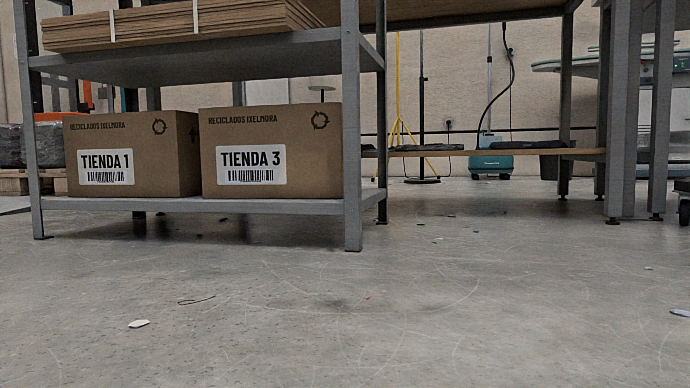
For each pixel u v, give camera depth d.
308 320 0.635
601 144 1.975
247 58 1.207
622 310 0.649
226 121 1.194
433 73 4.072
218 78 1.511
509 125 3.945
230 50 1.111
